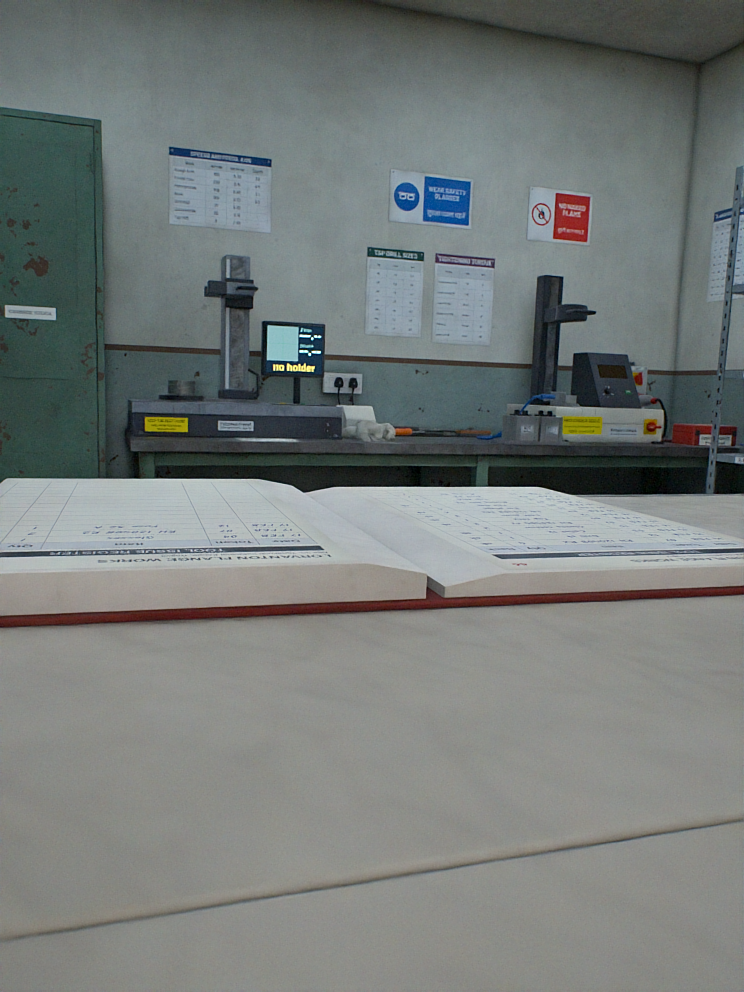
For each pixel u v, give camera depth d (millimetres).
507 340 3876
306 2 3375
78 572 297
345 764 192
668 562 378
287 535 381
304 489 3673
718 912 141
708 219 3937
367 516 503
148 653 266
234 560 322
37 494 489
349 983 121
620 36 3694
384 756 197
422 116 3594
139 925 132
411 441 3169
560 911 140
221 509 454
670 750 206
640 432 3559
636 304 4064
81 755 192
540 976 124
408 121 3578
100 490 517
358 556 339
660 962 128
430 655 274
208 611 308
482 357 3849
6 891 140
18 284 2755
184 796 175
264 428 3046
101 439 2910
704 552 406
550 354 3755
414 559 388
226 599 314
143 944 128
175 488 540
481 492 626
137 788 177
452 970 125
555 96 3773
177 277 3374
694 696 244
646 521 504
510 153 3745
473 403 3869
